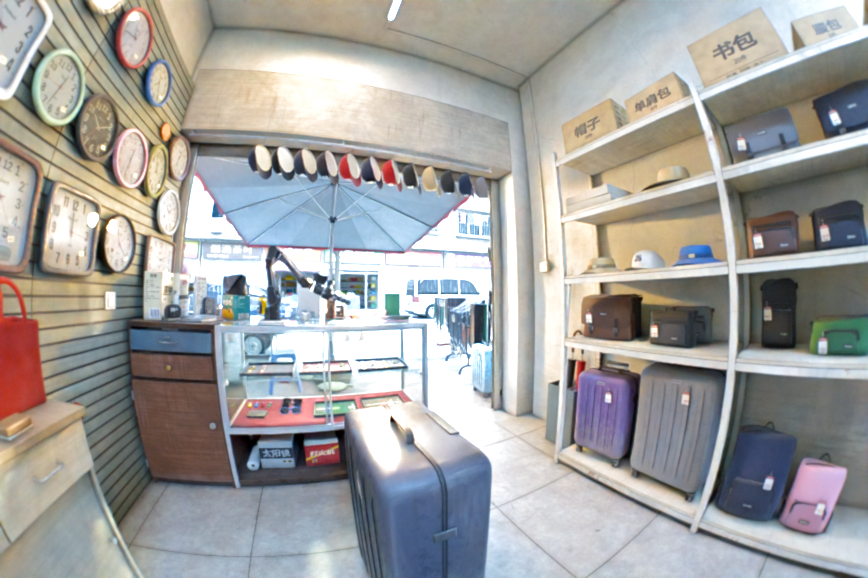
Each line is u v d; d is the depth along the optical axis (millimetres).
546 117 2295
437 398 2885
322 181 3668
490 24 1844
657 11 1179
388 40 2014
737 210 977
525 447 1804
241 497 1066
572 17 1665
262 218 3810
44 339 424
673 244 1349
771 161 615
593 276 1448
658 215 1433
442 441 671
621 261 1678
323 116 1862
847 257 375
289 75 1759
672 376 1045
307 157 1820
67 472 243
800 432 582
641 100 1175
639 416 1175
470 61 2297
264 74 1676
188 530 707
